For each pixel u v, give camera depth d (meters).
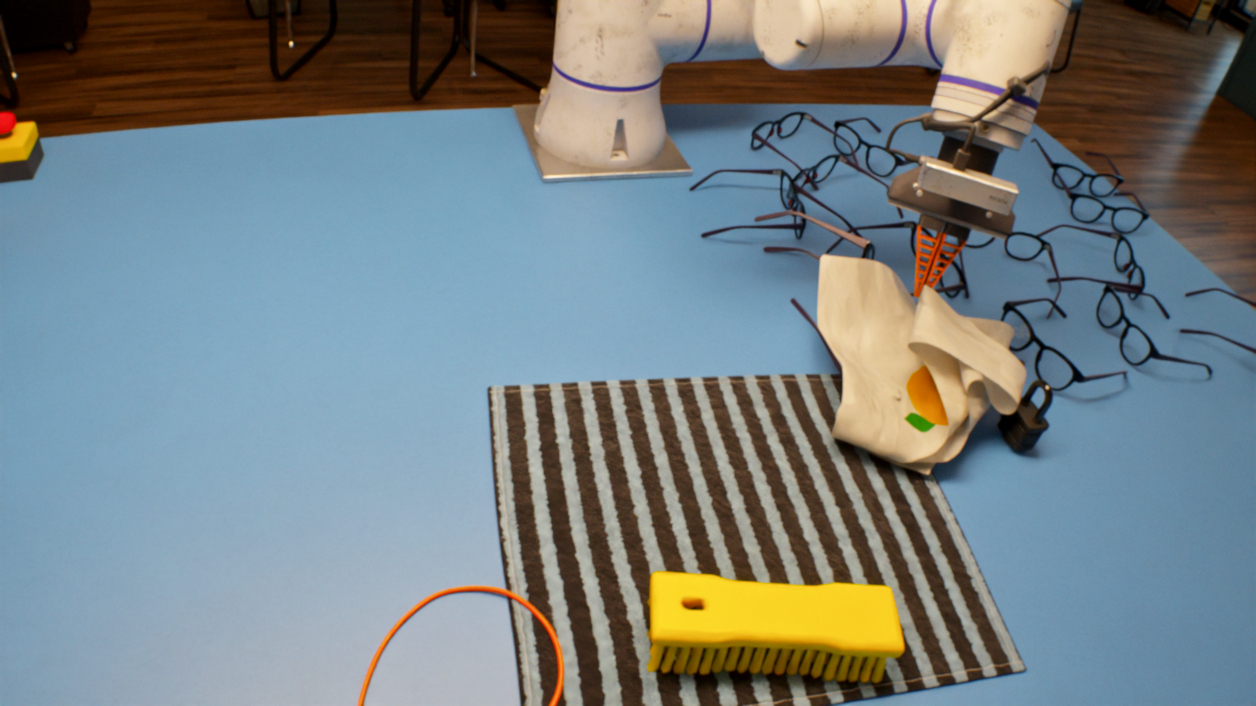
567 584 0.679
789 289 1.033
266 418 0.771
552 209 1.100
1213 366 1.040
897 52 0.811
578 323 0.933
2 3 2.773
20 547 0.627
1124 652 0.689
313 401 0.795
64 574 0.617
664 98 3.271
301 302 0.900
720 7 1.100
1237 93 4.501
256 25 3.393
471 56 3.156
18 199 0.980
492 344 0.889
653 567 0.702
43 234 0.933
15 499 0.660
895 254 1.129
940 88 0.778
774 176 1.247
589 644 0.641
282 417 0.775
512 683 0.612
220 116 2.768
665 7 1.066
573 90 1.132
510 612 0.653
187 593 0.625
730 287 1.020
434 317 0.910
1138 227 1.270
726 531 0.740
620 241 1.064
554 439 0.796
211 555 0.654
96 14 3.364
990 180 0.740
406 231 1.023
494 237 1.036
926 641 0.676
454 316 0.915
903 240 1.160
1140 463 0.878
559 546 0.706
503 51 3.433
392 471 0.746
